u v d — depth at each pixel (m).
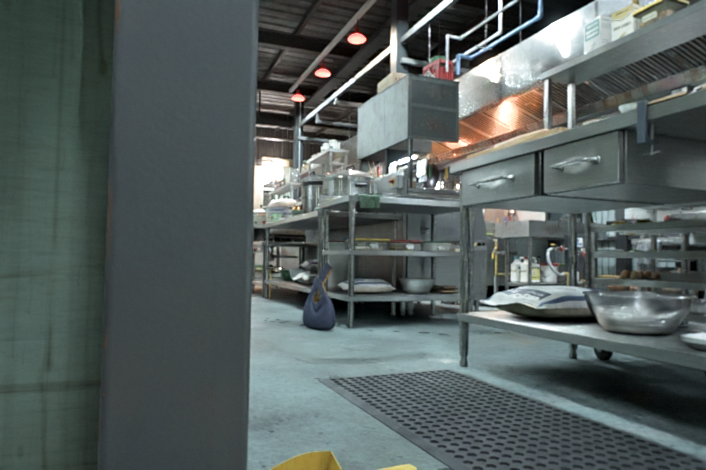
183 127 0.112
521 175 1.840
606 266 6.047
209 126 0.114
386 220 4.317
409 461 1.145
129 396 0.106
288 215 4.974
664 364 2.300
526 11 6.283
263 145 12.490
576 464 1.122
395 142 4.489
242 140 0.117
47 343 0.527
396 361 2.272
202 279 0.112
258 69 8.711
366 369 2.097
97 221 0.548
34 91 0.531
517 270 5.539
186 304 0.111
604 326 1.677
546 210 2.271
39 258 0.527
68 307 0.535
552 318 1.932
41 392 0.523
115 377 0.105
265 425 1.375
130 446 0.106
